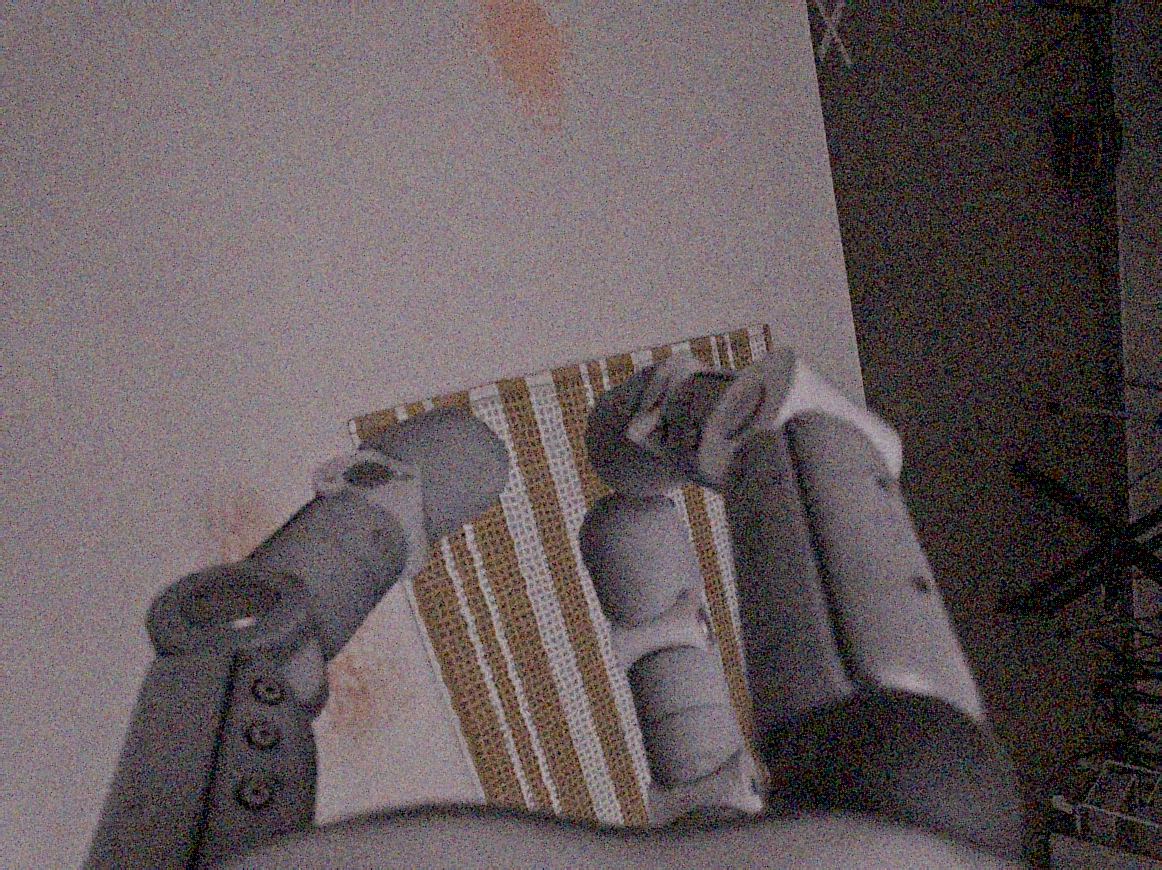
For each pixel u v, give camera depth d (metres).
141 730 0.087
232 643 0.096
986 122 2.597
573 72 0.502
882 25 2.108
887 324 2.234
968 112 2.501
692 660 0.147
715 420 0.101
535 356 0.497
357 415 0.418
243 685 0.092
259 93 0.375
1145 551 2.968
